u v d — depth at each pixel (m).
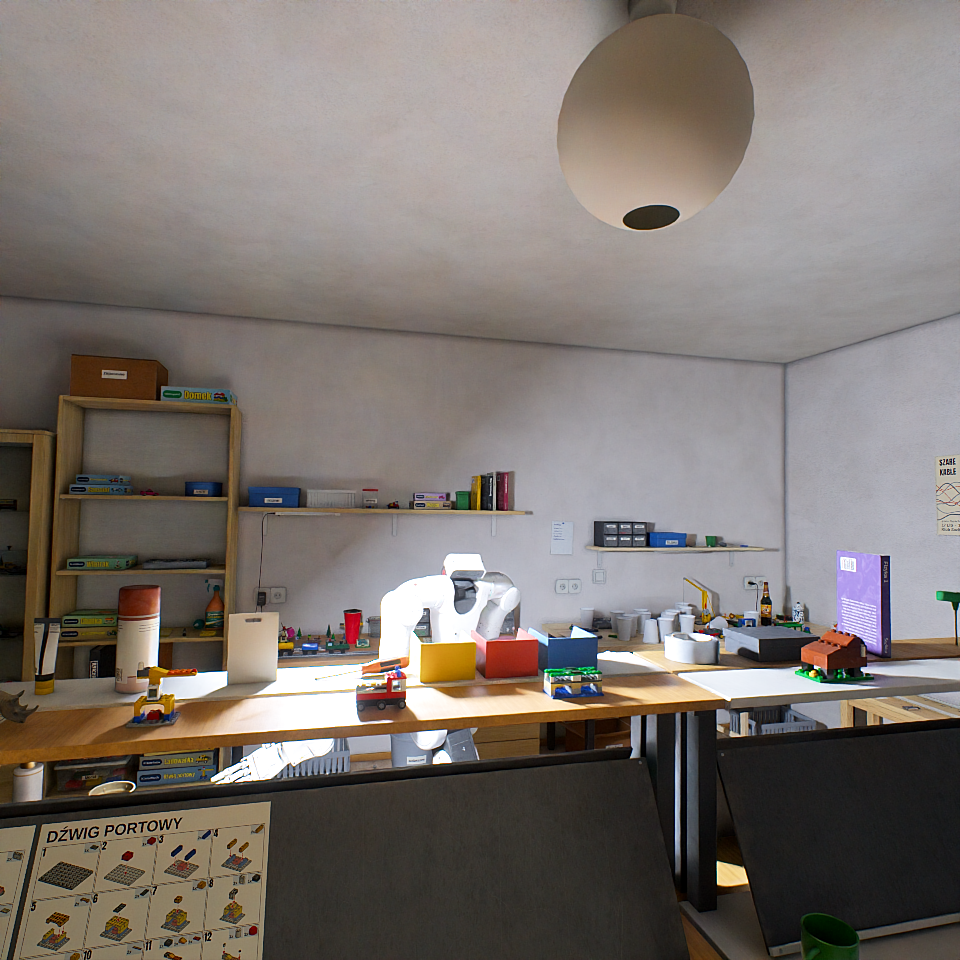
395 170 1.938
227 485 3.449
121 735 0.859
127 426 3.333
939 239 2.368
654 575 4.122
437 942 0.965
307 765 3.418
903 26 1.332
